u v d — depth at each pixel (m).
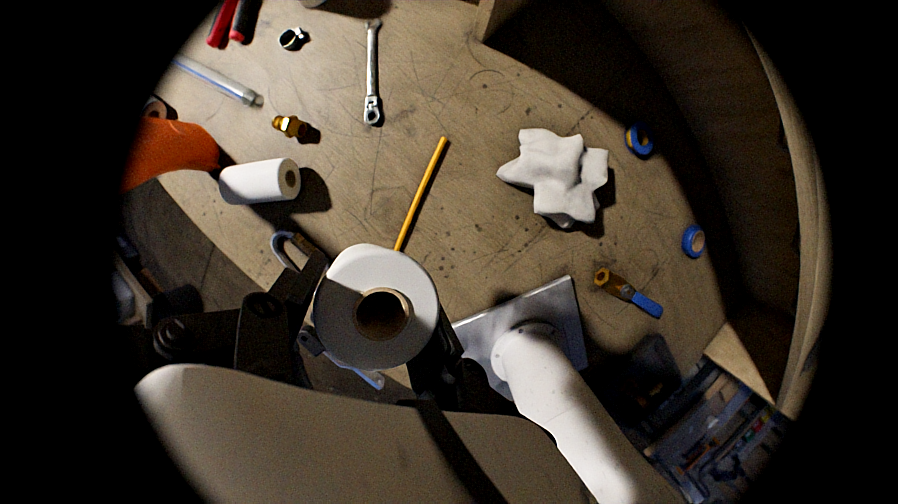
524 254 0.330
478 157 0.285
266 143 0.239
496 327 0.345
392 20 0.217
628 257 0.356
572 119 0.283
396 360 0.091
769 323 0.359
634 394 0.413
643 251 0.357
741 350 0.394
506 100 0.267
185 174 0.222
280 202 0.265
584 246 0.339
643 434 0.972
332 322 0.078
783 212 0.226
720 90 0.202
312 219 0.278
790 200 0.202
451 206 0.298
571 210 0.272
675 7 0.158
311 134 0.247
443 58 0.242
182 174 0.221
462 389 0.074
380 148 0.266
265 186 0.213
